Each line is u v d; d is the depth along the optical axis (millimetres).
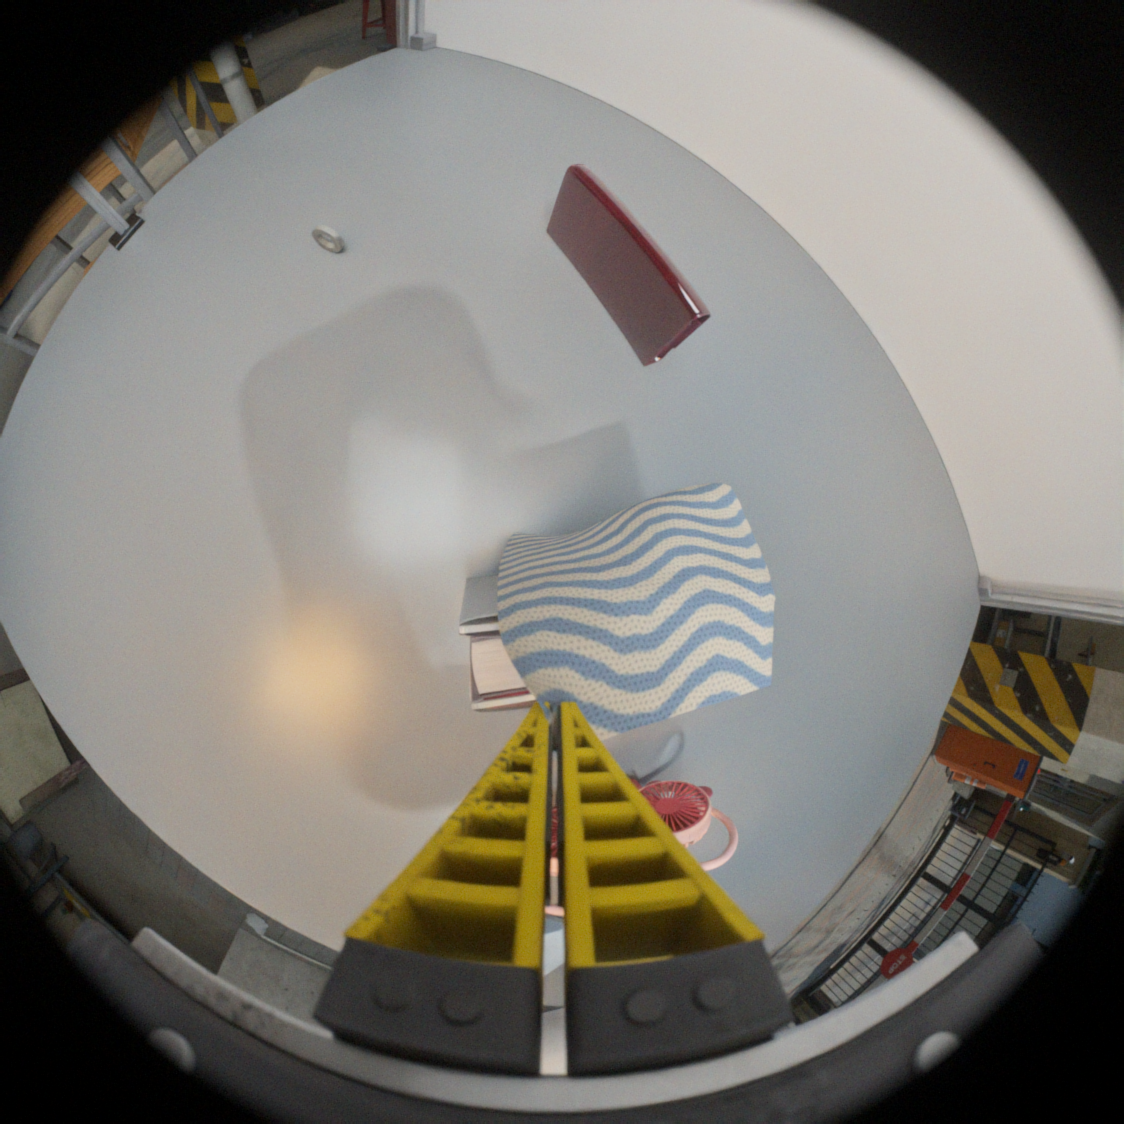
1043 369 183
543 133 293
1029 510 351
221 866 265
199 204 194
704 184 347
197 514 257
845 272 373
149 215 164
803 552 400
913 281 290
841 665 433
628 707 119
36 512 174
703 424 359
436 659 318
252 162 203
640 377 342
